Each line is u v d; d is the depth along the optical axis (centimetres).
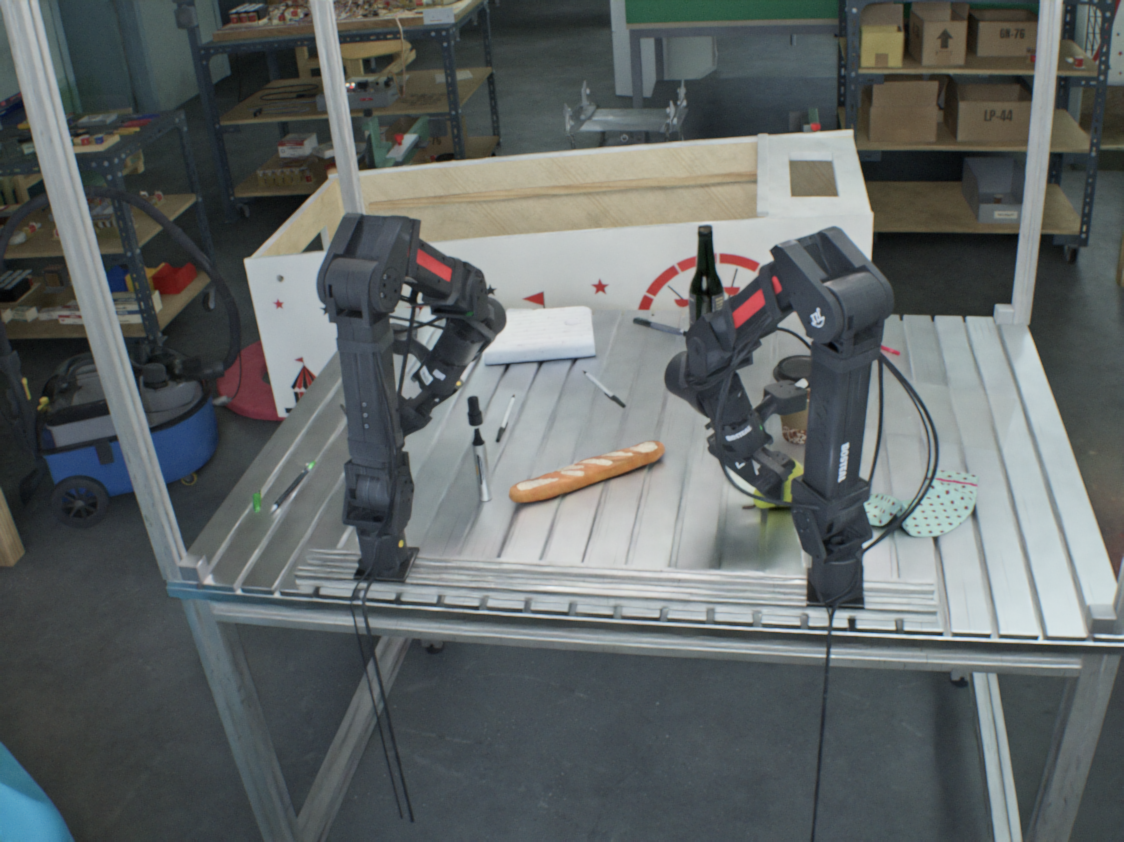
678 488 161.0
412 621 147.5
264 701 251.1
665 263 225.9
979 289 406.0
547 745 234.2
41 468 322.8
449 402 187.5
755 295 126.6
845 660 137.5
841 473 126.1
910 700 236.1
